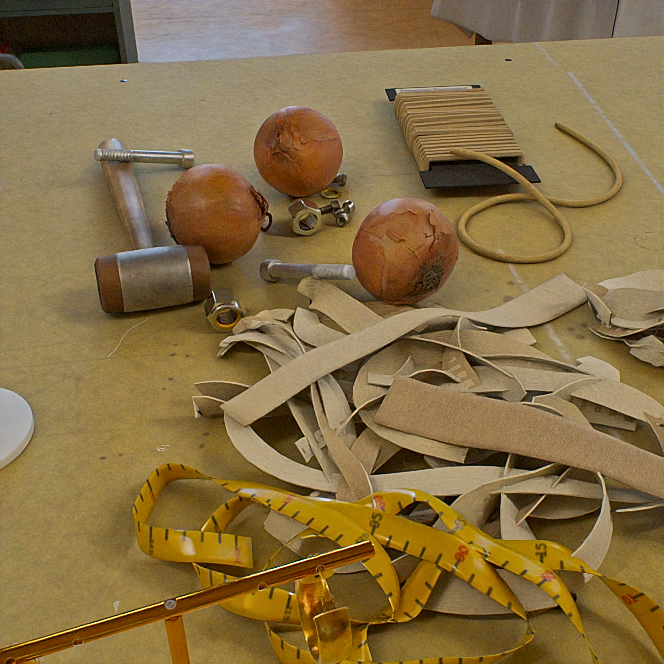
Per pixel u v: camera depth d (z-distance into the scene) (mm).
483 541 429
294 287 659
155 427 538
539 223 733
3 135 874
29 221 738
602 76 995
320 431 505
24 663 237
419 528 435
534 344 603
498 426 479
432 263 595
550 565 418
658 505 460
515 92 958
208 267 622
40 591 443
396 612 425
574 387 519
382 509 447
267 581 250
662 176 800
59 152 843
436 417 494
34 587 445
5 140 865
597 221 736
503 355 541
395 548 434
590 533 428
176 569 453
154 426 539
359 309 600
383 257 594
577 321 624
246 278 669
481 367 532
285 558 459
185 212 636
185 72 1008
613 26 2328
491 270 677
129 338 609
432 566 426
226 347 587
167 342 606
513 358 545
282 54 3378
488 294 651
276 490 471
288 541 449
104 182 794
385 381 532
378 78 992
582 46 1073
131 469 510
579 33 2425
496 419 483
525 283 662
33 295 651
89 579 448
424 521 468
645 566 454
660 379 573
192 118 906
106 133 877
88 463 514
